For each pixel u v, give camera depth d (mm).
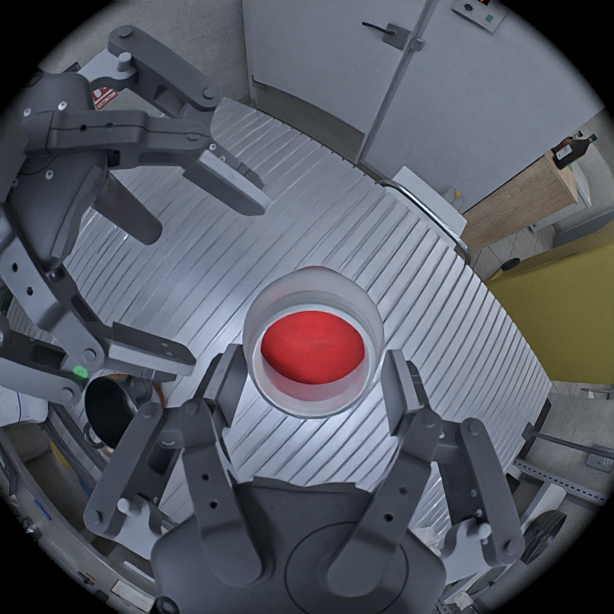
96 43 318
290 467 488
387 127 1168
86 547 320
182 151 66
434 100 803
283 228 559
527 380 571
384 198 594
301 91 1202
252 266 542
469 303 579
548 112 399
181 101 69
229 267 536
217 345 512
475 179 1035
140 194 543
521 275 1074
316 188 580
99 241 514
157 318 507
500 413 553
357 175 597
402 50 605
